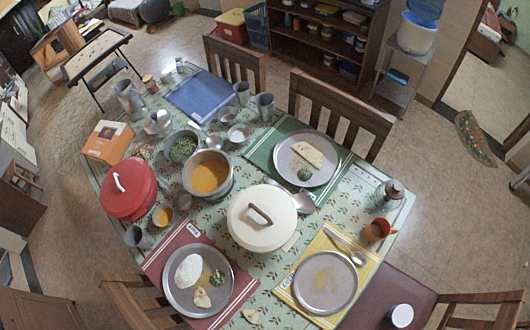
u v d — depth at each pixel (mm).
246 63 1001
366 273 641
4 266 1320
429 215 1422
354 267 644
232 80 1186
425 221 1406
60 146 2111
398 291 824
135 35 3244
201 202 818
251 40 2480
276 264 693
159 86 1181
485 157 1582
